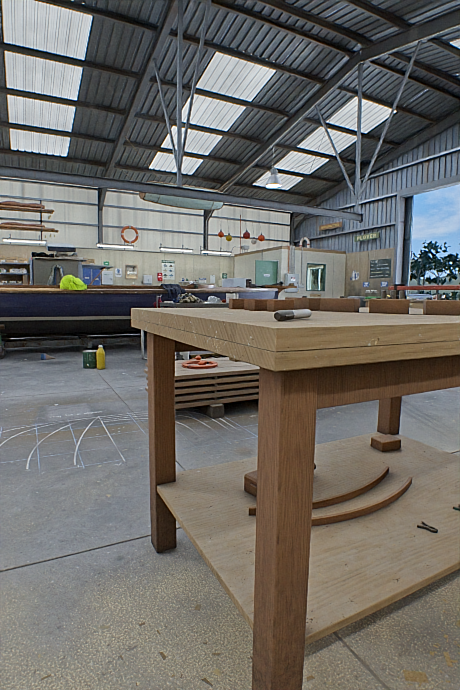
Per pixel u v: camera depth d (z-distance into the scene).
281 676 0.671
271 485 0.640
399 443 1.588
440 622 1.007
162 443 1.261
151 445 1.281
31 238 12.948
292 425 0.619
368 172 8.114
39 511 1.528
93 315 5.411
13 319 5.088
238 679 0.852
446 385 0.803
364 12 6.941
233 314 0.915
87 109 9.605
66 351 5.876
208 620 1.019
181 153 6.457
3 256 12.098
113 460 2.030
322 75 9.032
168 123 7.016
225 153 12.251
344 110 10.435
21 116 9.610
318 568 0.878
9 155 11.277
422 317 0.903
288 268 13.283
